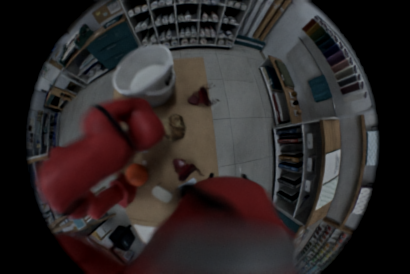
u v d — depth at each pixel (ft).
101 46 1.615
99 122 0.317
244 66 4.377
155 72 1.161
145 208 1.356
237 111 4.249
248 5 1.116
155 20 1.909
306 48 1.324
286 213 2.869
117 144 0.392
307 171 2.420
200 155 1.456
